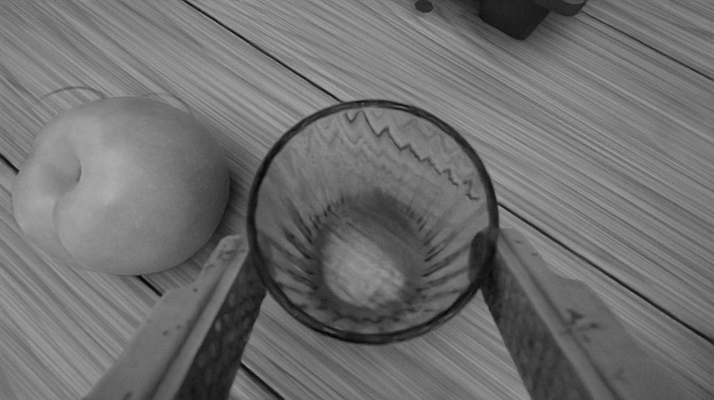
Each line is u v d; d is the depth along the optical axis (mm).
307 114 217
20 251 195
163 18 239
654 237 194
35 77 227
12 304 187
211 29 236
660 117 214
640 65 225
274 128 215
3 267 193
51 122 138
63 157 136
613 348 62
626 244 193
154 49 232
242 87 223
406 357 178
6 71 229
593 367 59
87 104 138
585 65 225
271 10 240
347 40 232
